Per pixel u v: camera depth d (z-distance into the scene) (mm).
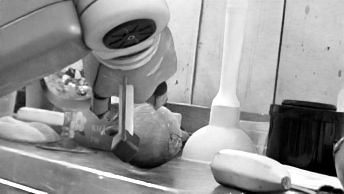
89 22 673
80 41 688
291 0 1689
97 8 668
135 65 767
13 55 680
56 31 676
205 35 1872
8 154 1117
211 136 1260
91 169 975
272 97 1709
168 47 803
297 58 1667
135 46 721
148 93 808
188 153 1268
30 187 1071
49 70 716
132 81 787
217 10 1849
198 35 1889
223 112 1276
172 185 894
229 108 1276
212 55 1850
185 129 1772
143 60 768
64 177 1013
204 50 1870
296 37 1673
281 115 1248
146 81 796
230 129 1274
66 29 676
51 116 1496
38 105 1827
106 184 949
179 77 1927
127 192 920
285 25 1697
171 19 1963
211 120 1286
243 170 899
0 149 1134
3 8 689
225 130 1269
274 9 1722
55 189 1026
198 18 1883
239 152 937
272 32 1722
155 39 758
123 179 927
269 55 1723
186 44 1917
